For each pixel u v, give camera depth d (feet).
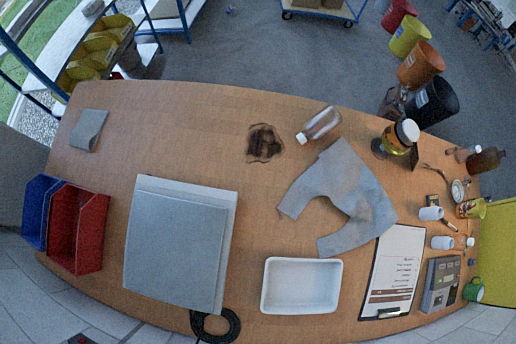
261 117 1.920
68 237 1.351
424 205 1.850
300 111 1.974
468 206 1.655
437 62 4.891
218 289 1.331
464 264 1.698
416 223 1.790
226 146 1.820
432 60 5.065
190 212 1.417
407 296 1.564
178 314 1.403
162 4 5.189
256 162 1.807
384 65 6.128
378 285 1.589
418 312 1.524
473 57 8.332
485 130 6.301
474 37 10.073
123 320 1.243
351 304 1.543
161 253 1.318
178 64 5.350
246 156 1.813
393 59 6.311
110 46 3.411
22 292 0.613
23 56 1.086
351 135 1.961
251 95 1.973
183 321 1.389
